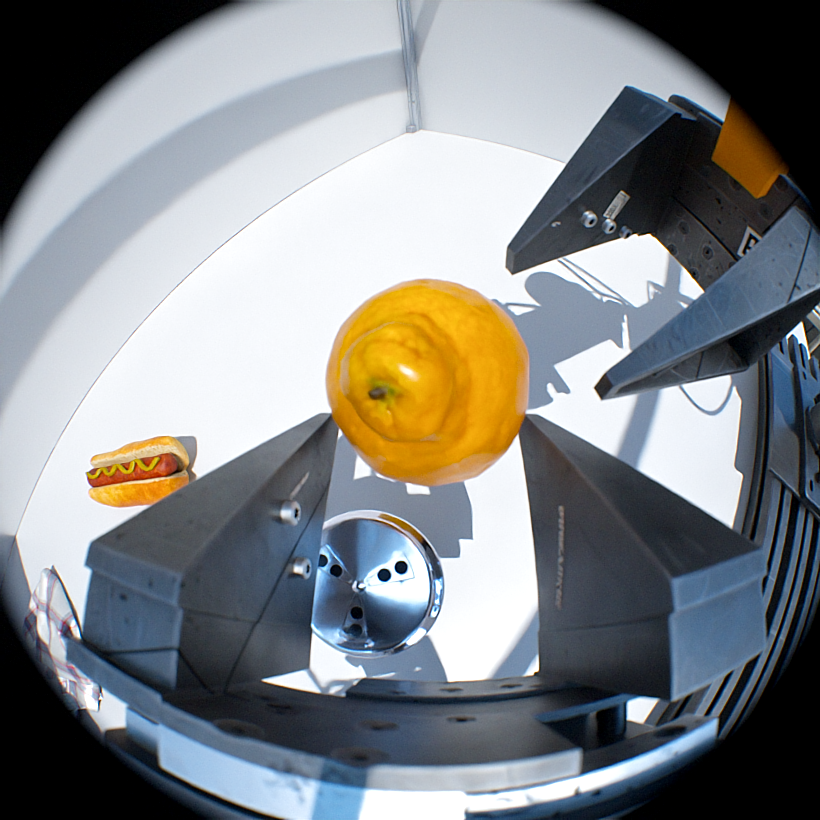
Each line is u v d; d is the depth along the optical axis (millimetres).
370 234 413
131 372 355
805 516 165
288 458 81
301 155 461
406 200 449
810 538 150
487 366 84
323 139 471
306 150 461
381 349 70
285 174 464
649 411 274
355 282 372
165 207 328
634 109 65
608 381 87
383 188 474
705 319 65
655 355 76
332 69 364
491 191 450
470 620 218
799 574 140
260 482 67
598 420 276
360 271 380
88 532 260
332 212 452
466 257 377
